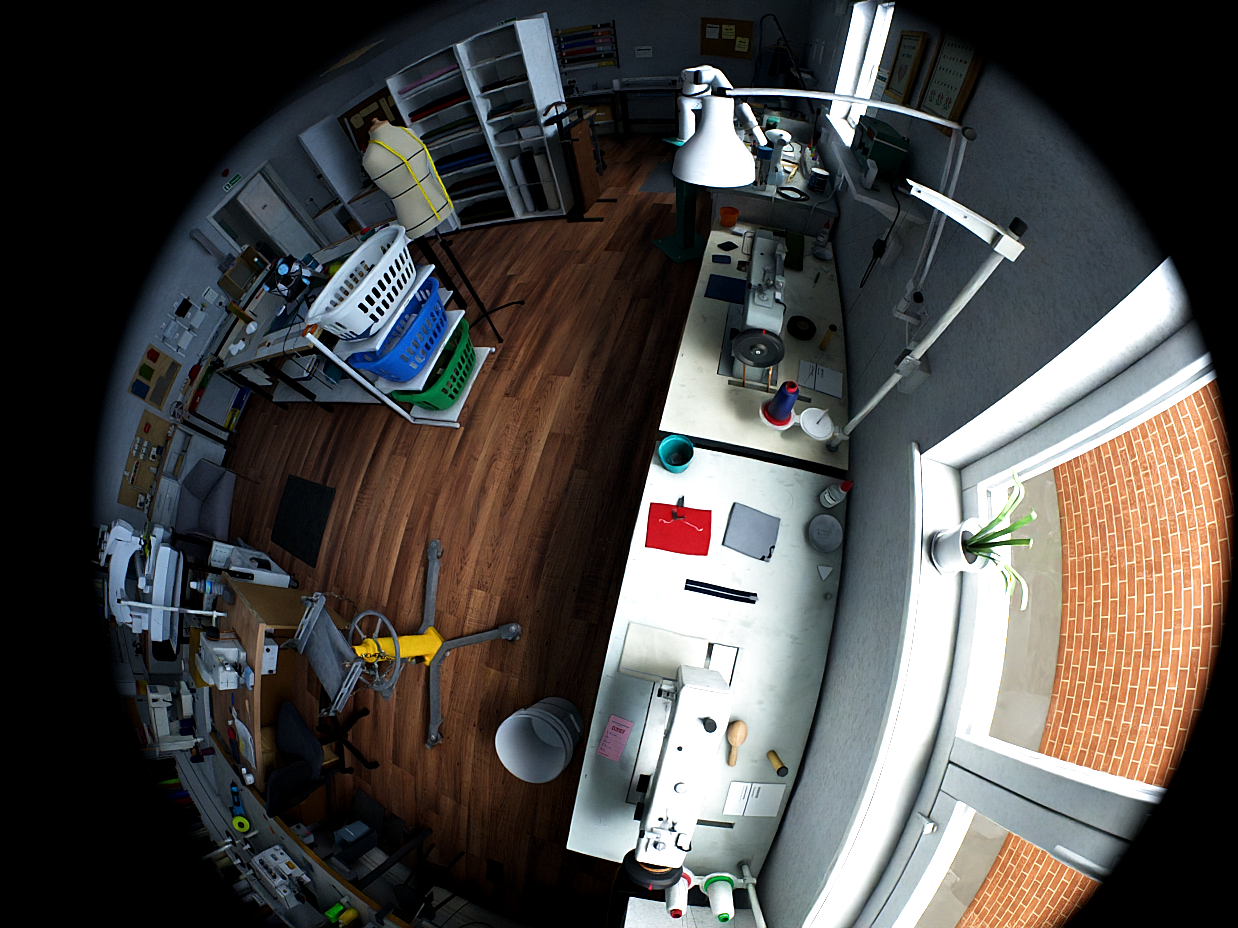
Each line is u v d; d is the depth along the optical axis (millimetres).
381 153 626
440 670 1513
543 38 753
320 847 670
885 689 524
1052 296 205
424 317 1285
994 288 319
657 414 1793
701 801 499
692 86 877
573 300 2040
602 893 1180
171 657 840
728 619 814
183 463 1388
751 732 743
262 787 683
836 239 1129
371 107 901
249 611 899
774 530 856
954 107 193
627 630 814
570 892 1180
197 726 642
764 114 1234
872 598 669
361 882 634
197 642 671
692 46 1566
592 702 1468
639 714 766
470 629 1563
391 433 1869
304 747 949
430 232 2338
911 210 476
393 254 946
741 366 916
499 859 1233
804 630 798
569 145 1583
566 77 2058
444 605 1595
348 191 1595
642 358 1887
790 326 988
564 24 1193
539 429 1803
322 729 1305
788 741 731
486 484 1741
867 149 455
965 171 283
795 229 1186
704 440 938
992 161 204
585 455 1753
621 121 2823
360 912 492
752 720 751
